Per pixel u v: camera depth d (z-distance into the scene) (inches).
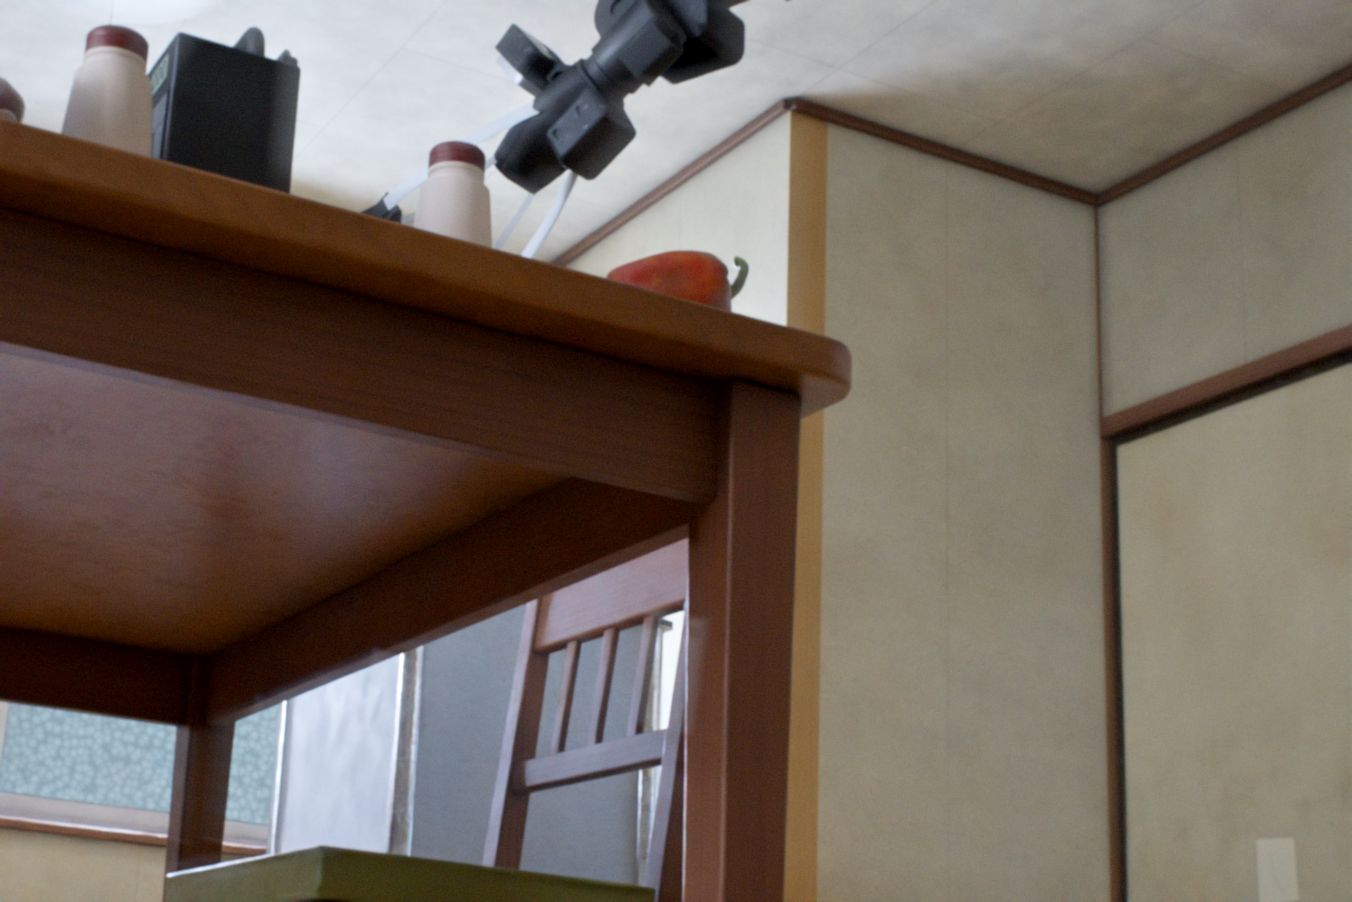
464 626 67.12
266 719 207.90
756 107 184.75
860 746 171.31
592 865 107.70
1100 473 190.62
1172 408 183.60
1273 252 176.33
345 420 47.63
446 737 105.35
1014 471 185.75
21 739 196.07
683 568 83.20
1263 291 176.61
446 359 48.91
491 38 175.82
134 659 88.06
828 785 168.97
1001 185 192.67
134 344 45.34
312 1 171.74
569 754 87.04
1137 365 189.23
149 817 199.68
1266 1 162.67
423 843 103.49
